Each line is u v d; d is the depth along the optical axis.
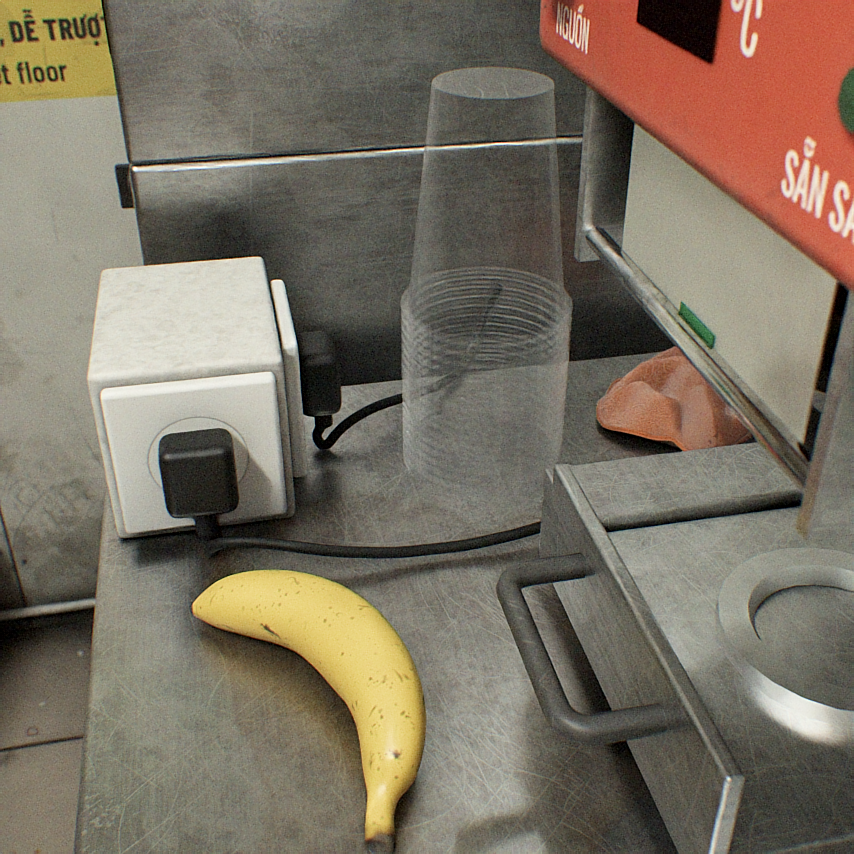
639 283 0.348
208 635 0.497
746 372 0.293
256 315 0.559
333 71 0.637
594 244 0.382
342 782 0.426
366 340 0.736
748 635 0.401
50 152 1.353
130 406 0.506
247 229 0.676
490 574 0.535
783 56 0.227
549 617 0.508
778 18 0.227
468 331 0.750
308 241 0.689
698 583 0.438
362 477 0.607
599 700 0.463
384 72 0.643
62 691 1.619
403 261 0.711
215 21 0.608
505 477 0.607
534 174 0.699
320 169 0.666
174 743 0.442
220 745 0.442
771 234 0.272
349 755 0.437
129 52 0.606
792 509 0.482
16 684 1.631
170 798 0.419
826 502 0.248
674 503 0.475
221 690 0.468
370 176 0.675
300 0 0.612
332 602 0.459
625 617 0.374
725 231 0.296
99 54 1.303
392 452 0.629
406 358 0.750
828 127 0.213
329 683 0.455
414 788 0.423
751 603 0.419
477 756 0.437
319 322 0.721
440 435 0.645
